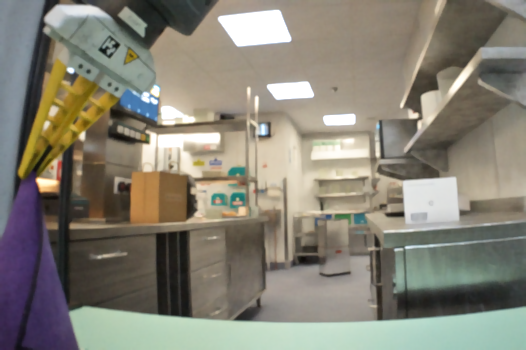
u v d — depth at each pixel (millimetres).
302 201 7341
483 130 1648
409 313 769
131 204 1581
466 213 1598
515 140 1296
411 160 2568
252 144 5910
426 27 2759
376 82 4755
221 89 4745
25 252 237
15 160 742
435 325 595
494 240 787
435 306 768
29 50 788
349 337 567
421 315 766
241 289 2652
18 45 756
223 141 5896
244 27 3155
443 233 799
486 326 557
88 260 1044
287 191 5818
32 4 794
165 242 1596
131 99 1728
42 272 234
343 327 622
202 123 3379
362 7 2916
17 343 191
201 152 5867
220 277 2201
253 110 5826
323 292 3859
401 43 3613
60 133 272
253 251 3128
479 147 1716
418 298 774
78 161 2007
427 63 1751
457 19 1319
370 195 7464
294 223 6044
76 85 273
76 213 1311
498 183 1481
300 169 7313
